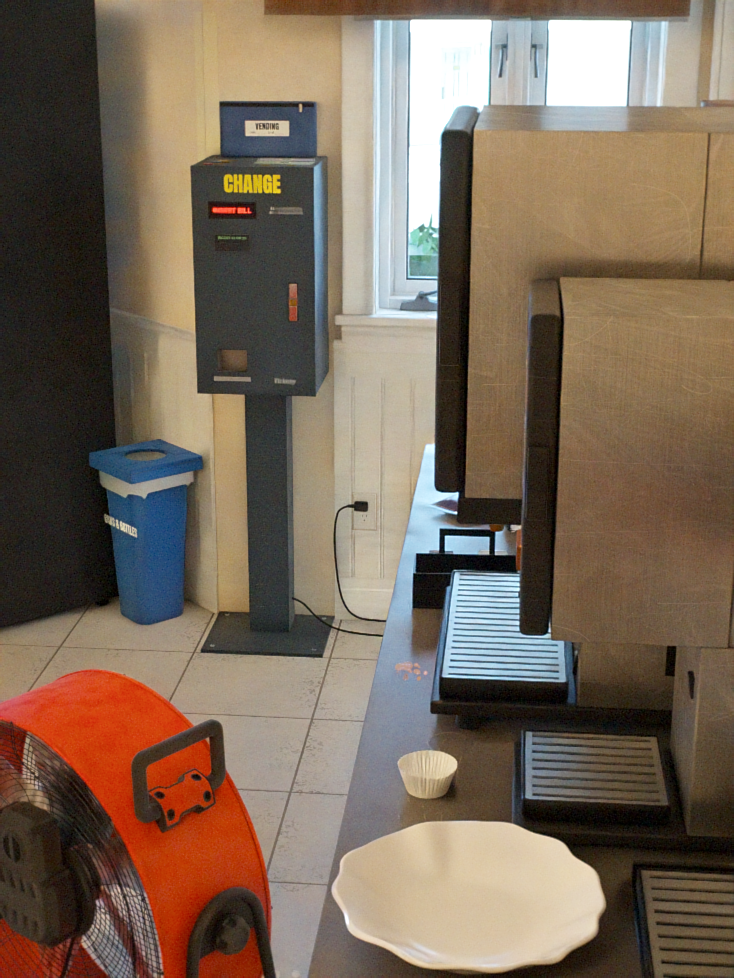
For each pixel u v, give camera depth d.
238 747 4.002
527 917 1.631
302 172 4.120
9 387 4.497
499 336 1.889
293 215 4.157
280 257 4.194
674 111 2.097
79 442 4.689
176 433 4.845
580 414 1.622
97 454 4.694
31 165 4.377
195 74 4.399
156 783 2.421
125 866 2.342
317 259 4.245
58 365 4.582
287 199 4.145
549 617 1.702
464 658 2.105
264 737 4.055
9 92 4.285
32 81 4.320
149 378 4.907
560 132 1.811
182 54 4.435
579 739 1.930
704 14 4.198
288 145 4.329
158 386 4.875
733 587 1.666
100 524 4.806
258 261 4.203
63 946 2.622
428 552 2.731
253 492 4.563
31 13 4.271
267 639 4.637
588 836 1.768
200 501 4.812
